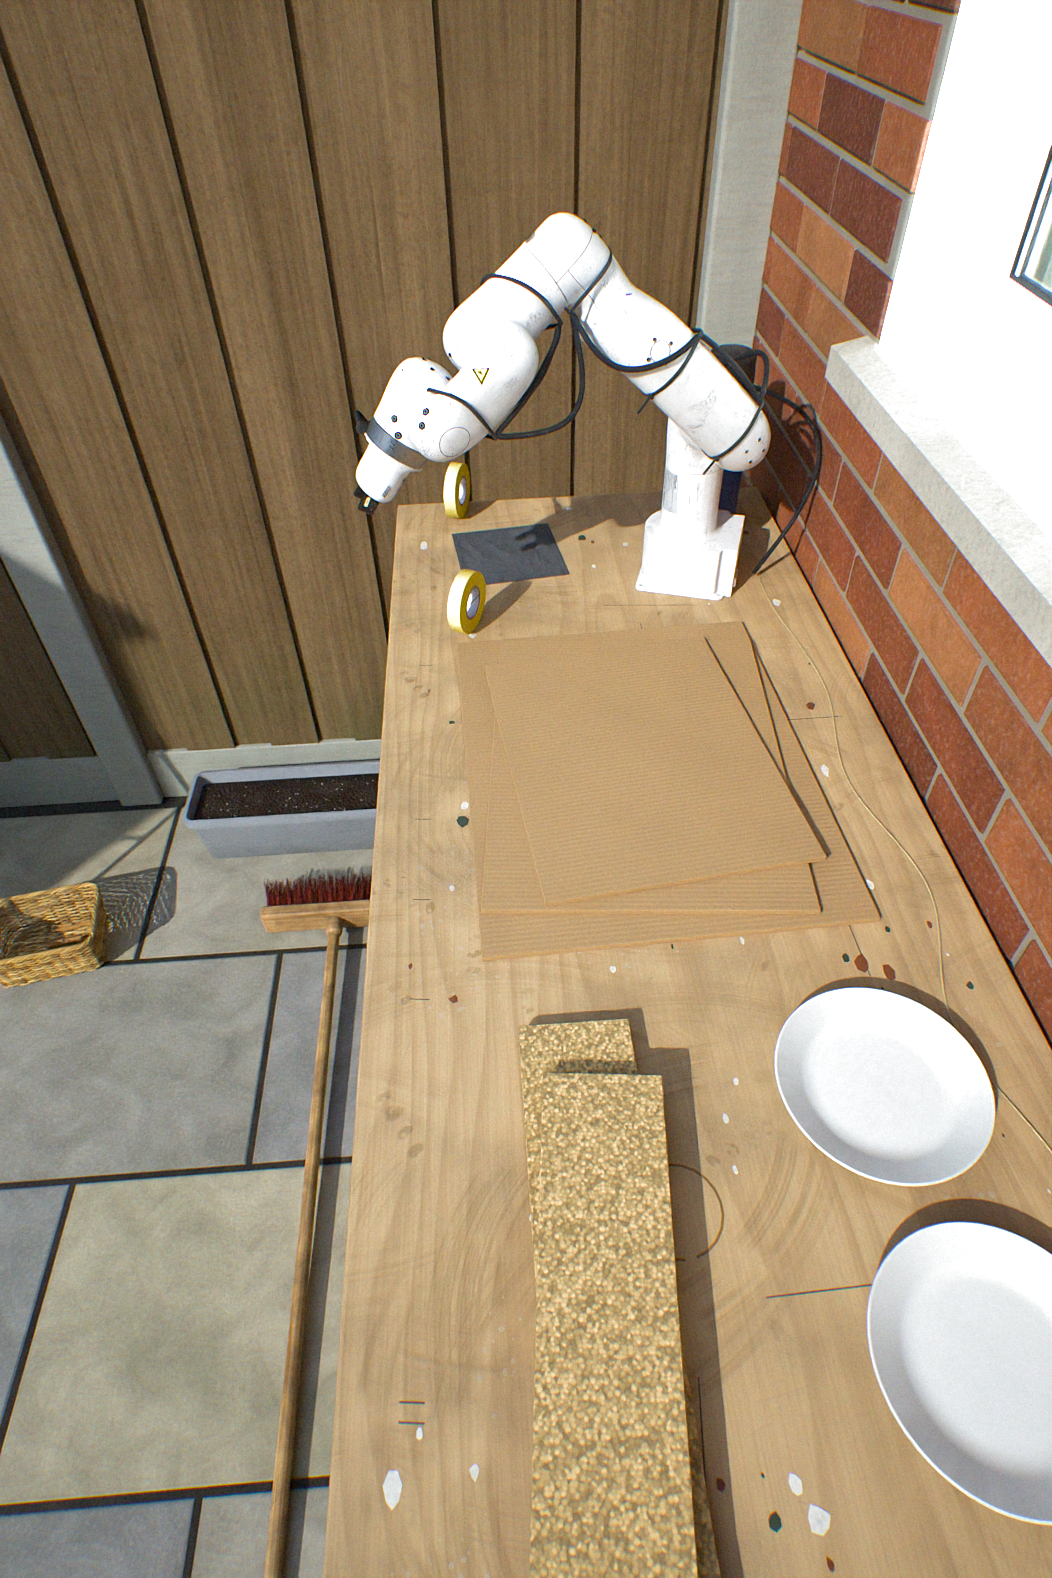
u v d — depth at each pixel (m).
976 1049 0.808
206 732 2.132
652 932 0.896
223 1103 1.696
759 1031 0.825
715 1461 0.602
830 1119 0.761
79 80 1.278
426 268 1.476
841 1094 0.776
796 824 0.976
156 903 2.034
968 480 0.865
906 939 0.893
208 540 1.799
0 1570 1.229
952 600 0.952
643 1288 0.644
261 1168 1.609
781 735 1.098
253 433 1.656
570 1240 0.667
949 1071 0.786
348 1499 0.591
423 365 1.011
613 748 1.067
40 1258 1.509
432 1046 0.821
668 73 1.319
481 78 1.317
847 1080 0.785
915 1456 0.602
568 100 1.333
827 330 1.240
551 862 0.945
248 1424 1.340
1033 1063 0.798
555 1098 0.746
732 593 1.330
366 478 1.070
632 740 1.076
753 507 1.510
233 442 1.654
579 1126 0.728
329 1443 1.322
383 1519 0.584
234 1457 1.312
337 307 1.518
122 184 1.367
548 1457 0.576
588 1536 0.548
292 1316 1.411
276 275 1.468
